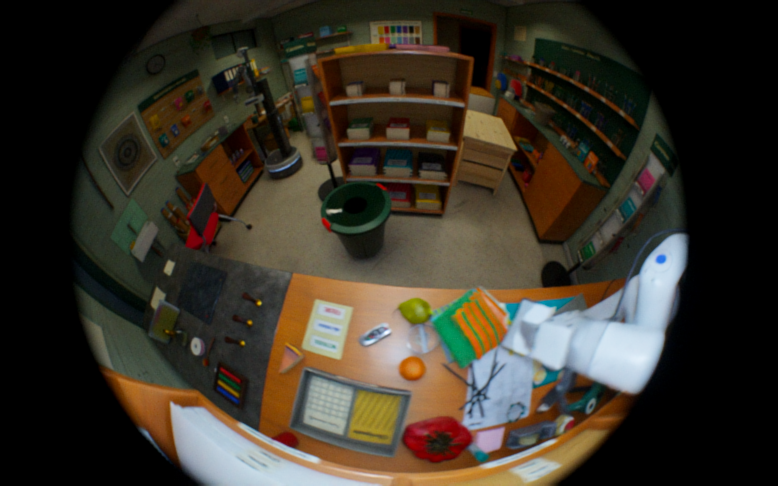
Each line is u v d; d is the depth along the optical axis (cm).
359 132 122.4
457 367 38.6
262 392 35.2
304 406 33.7
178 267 60.9
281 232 184.3
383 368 40.5
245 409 30.5
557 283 122.9
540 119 130.6
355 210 158.3
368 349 43.8
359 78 111.4
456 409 31.5
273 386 36.7
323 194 206.2
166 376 24.2
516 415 25.6
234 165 199.8
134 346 20.1
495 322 41.3
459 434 23.5
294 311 50.5
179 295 51.4
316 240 175.4
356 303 51.4
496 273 142.3
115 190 52.4
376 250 150.7
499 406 29.1
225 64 146.1
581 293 40.9
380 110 132.3
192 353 38.5
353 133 123.4
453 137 124.3
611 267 73.0
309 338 45.6
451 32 250.6
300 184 226.8
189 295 51.8
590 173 86.4
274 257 167.4
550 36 71.7
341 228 115.8
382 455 22.5
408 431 26.8
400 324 47.2
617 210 52.3
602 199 86.7
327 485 5.9
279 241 177.9
